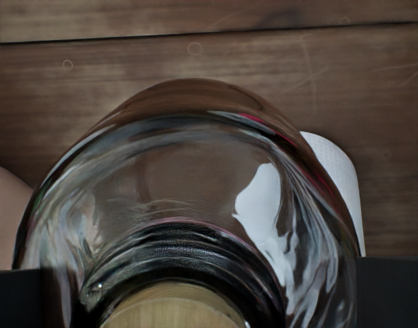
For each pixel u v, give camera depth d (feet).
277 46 1.207
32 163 1.326
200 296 0.318
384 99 1.251
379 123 1.274
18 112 1.276
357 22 1.185
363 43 1.202
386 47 1.204
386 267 0.367
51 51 1.219
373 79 1.233
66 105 1.267
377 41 1.200
